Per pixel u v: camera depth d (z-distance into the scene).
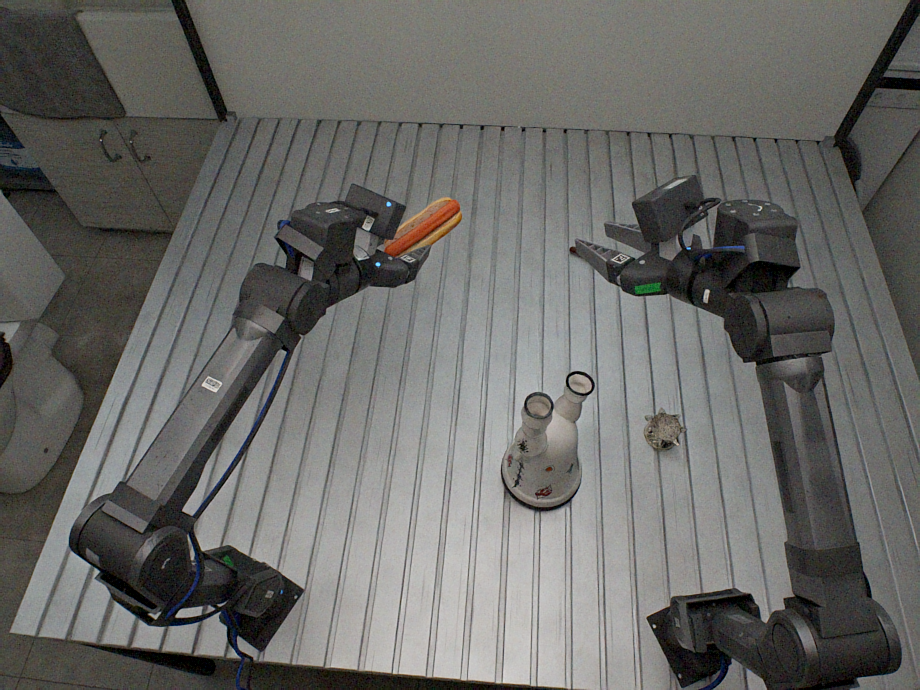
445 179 1.405
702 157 1.431
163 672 1.559
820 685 0.593
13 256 1.515
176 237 1.329
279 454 1.066
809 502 0.527
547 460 0.894
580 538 0.983
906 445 1.054
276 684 1.543
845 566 0.517
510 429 1.096
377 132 1.511
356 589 0.948
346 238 0.711
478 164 1.446
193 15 1.317
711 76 1.343
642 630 0.911
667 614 0.904
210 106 1.752
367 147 1.466
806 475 0.531
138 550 0.554
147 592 0.569
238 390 0.625
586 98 1.415
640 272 0.693
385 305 1.226
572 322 1.198
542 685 0.876
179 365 1.162
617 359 1.153
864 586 0.519
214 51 1.386
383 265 0.808
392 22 1.299
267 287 0.658
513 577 0.954
